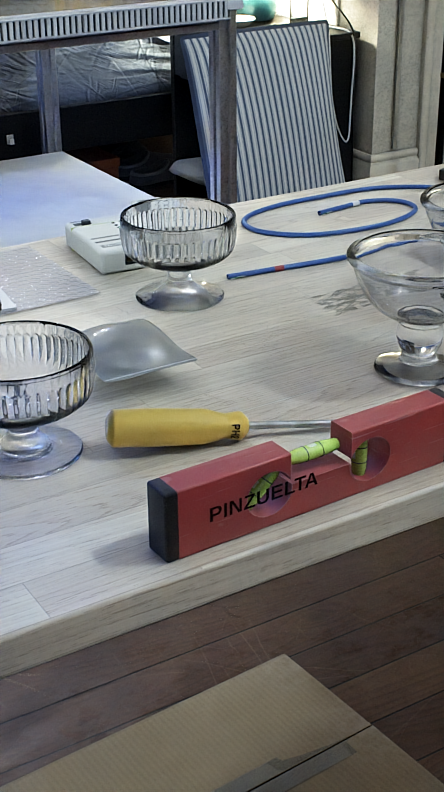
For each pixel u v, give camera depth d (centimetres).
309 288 114.7
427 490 81.1
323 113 329.6
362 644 176.1
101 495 80.7
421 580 190.4
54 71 333.8
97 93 361.8
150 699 165.6
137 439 84.4
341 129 352.5
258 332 105.3
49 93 336.5
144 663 172.6
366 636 177.8
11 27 223.7
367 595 187.0
